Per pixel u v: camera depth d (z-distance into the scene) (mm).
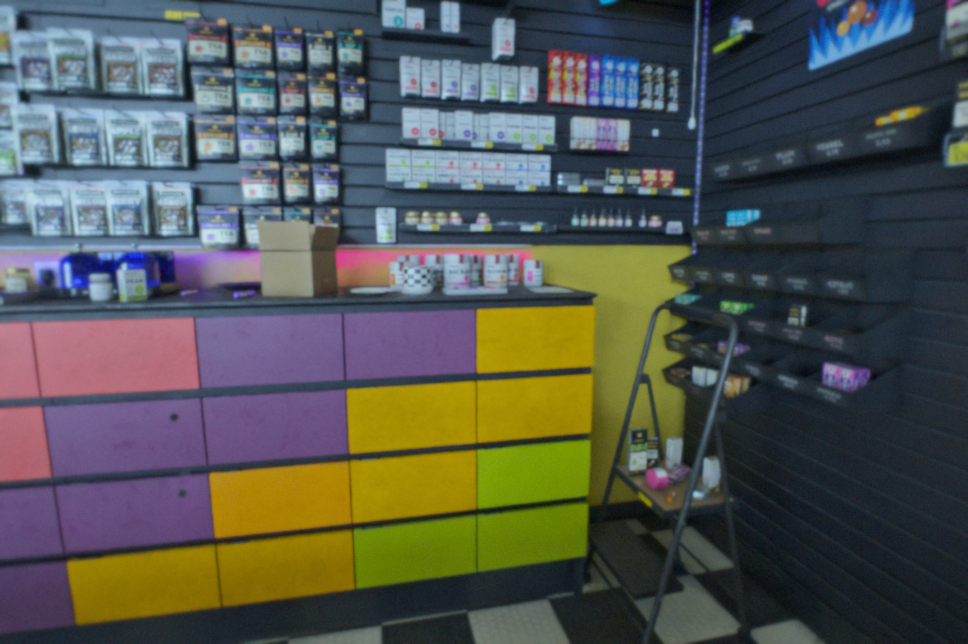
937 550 1237
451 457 1565
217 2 1659
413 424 1522
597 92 1941
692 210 2145
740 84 1864
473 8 1828
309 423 1452
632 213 2086
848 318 1432
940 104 1133
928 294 1246
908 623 1310
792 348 1670
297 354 1417
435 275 1763
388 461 1521
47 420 1298
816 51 1532
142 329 1318
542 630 1640
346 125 1792
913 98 1261
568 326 1588
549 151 1924
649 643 1470
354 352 1451
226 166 1725
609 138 1912
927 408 1256
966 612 1172
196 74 1613
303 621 1610
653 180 2016
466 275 1753
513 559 1667
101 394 1358
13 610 1345
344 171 1813
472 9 1828
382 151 1832
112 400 1367
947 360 1207
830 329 1423
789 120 1651
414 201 1883
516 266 1907
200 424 1386
